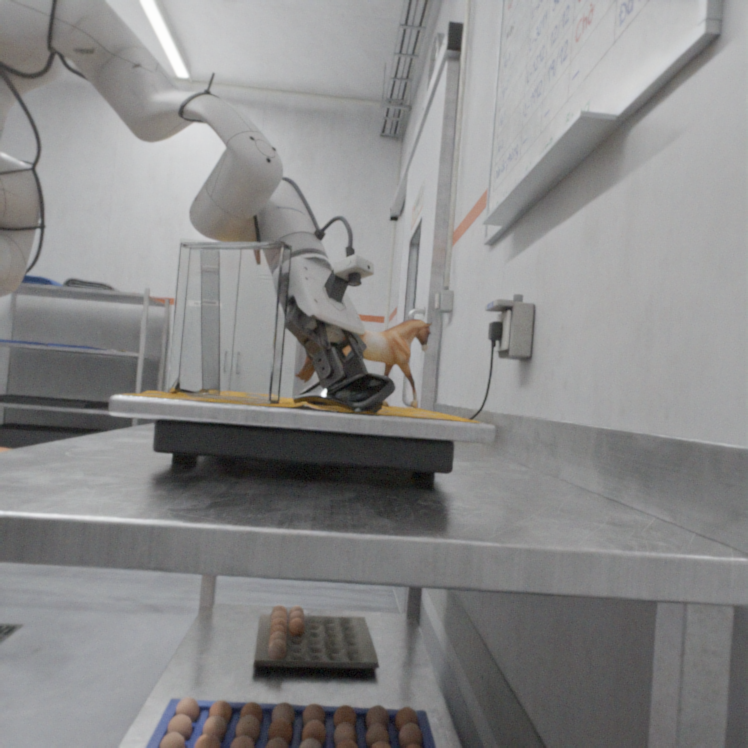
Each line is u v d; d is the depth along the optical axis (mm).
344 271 729
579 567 434
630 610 794
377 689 1401
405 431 639
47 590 2473
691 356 704
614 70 942
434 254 2407
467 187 2129
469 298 1946
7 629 2085
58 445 778
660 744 476
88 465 636
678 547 466
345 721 1170
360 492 602
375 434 639
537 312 1265
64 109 4922
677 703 459
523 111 1435
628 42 900
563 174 1154
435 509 543
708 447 520
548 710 1037
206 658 1488
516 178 1449
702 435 671
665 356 759
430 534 443
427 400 2393
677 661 463
